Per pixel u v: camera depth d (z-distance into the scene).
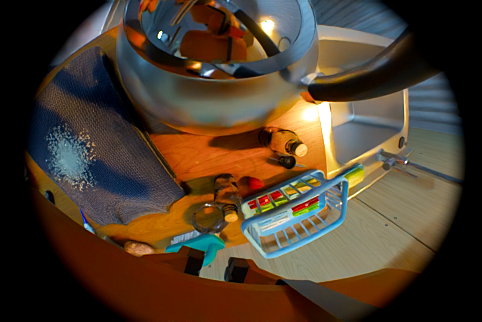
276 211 0.190
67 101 0.099
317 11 0.718
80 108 0.110
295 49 0.063
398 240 0.165
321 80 0.071
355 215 0.284
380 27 0.421
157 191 0.198
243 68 0.063
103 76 0.113
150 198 0.202
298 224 0.336
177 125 0.107
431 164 0.271
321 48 0.271
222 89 0.072
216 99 0.077
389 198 0.272
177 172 0.225
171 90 0.069
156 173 0.184
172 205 0.244
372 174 0.375
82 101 0.108
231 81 0.068
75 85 0.097
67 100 0.098
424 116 0.465
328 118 0.280
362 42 0.227
